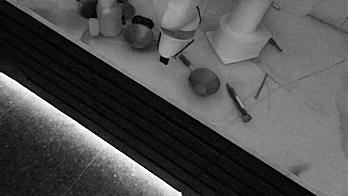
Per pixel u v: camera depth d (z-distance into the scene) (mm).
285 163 588
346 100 728
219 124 611
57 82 1087
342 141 650
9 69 1351
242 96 669
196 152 873
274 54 776
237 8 632
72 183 1350
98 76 824
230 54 711
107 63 676
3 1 788
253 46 696
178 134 809
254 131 619
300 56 792
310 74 758
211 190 1022
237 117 631
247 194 854
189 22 441
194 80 646
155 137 983
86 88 954
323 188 574
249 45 682
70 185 1343
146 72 653
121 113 948
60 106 1354
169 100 641
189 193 1227
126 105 919
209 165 869
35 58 1014
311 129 653
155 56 687
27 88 1453
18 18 822
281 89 706
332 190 575
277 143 613
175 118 740
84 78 947
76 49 761
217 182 924
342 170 607
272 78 722
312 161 604
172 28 430
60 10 712
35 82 1319
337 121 682
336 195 571
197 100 636
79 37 674
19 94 1559
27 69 1182
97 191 1351
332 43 854
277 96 690
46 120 1503
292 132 637
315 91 725
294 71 753
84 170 1394
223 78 690
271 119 647
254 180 751
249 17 623
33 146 1414
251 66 733
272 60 761
